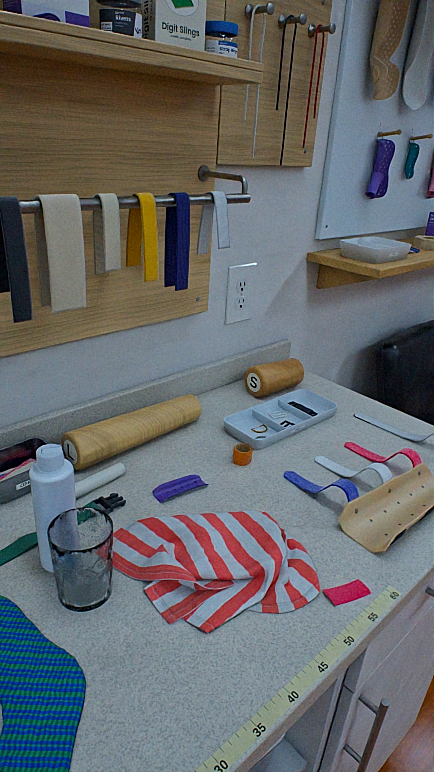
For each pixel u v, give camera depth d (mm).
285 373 1117
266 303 1187
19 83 652
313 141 1068
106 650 549
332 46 1035
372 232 1356
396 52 1155
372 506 780
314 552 701
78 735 468
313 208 1180
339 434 993
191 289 984
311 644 571
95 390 941
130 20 640
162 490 797
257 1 850
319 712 770
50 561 627
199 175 896
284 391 1148
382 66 1066
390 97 1200
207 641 566
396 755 1307
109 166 779
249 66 760
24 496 769
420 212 1494
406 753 1312
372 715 883
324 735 789
